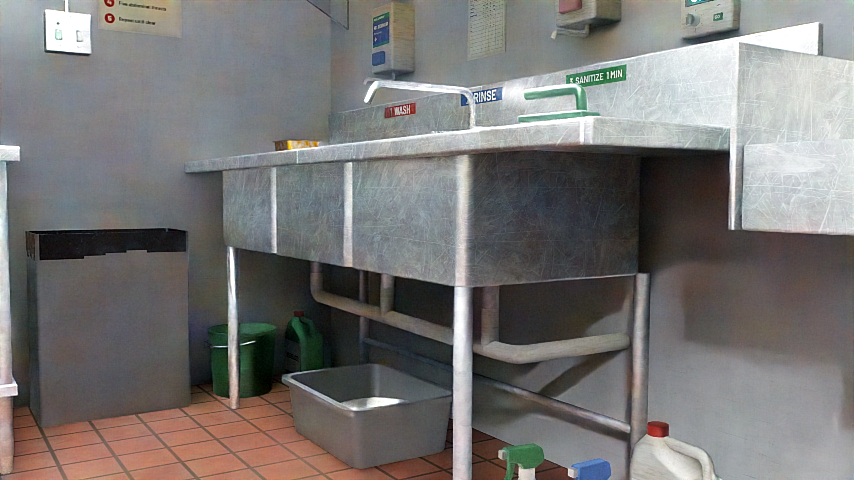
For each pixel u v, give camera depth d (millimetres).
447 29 2671
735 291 1751
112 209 2980
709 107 1769
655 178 1933
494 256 1601
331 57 3424
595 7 1953
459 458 1616
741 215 1312
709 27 1751
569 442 2220
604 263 1771
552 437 2280
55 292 2592
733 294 1755
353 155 1877
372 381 2746
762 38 1653
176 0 3062
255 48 3248
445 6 2677
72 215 2906
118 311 2702
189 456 2319
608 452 2093
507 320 2441
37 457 2305
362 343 3097
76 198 2910
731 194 1302
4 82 2764
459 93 2438
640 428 1899
